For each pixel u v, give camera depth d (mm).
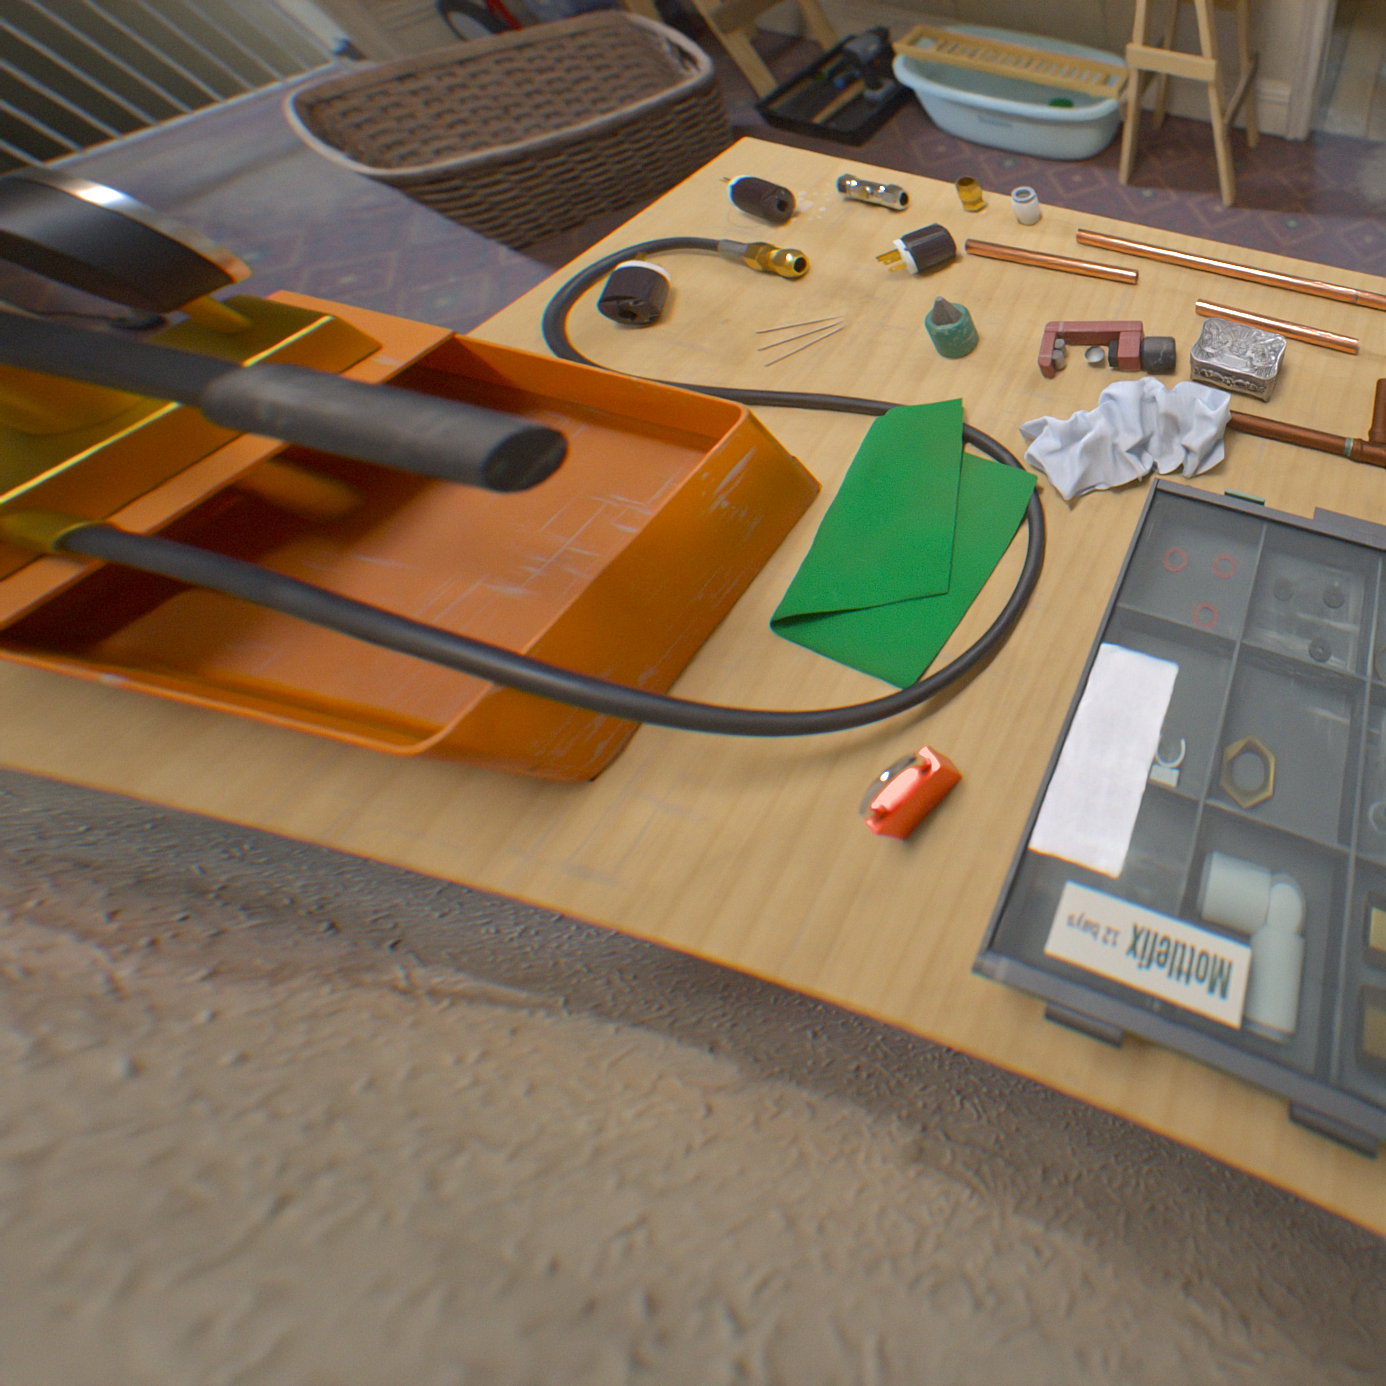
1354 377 619
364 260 1734
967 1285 252
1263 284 692
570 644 366
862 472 518
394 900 467
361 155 1680
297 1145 231
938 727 426
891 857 387
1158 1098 337
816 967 360
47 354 293
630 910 373
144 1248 188
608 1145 266
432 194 1567
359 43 2111
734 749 417
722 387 568
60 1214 193
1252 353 585
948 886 380
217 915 385
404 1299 188
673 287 650
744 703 432
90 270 361
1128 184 2095
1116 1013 307
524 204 1697
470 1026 327
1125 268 677
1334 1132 293
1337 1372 288
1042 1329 244
